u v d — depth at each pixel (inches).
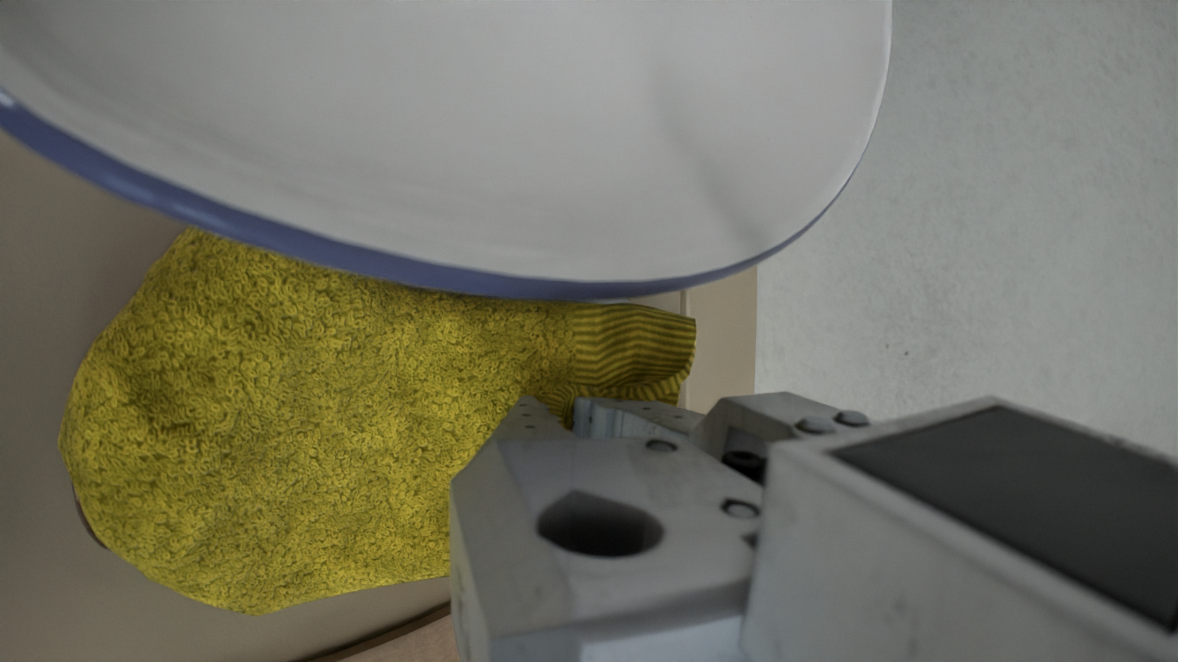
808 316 10.00
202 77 2.27
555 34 4.94
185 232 3.18
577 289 2.21
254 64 2.71
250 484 3.58
